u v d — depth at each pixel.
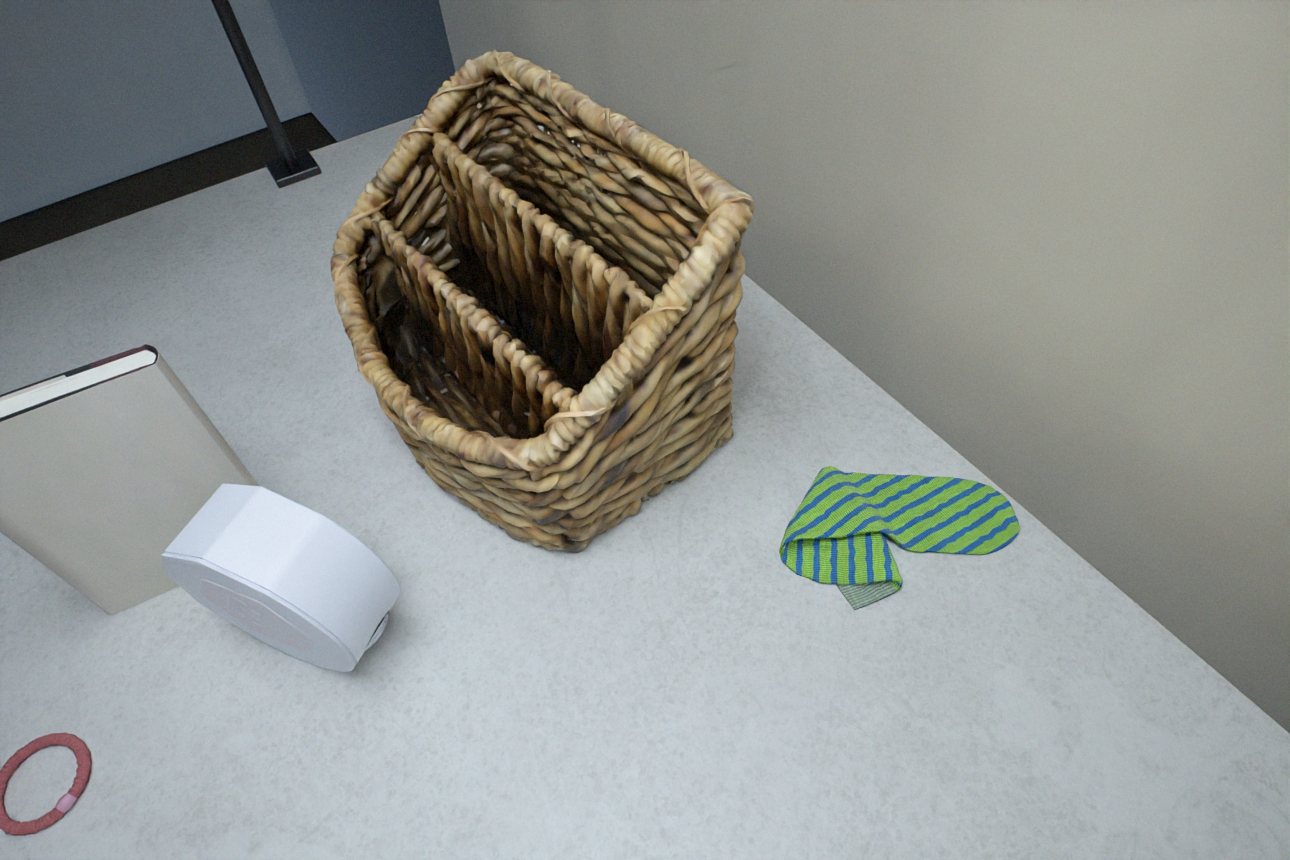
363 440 0.708
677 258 0.599
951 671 0.547
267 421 0.728
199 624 0.591
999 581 0.592
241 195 0.987
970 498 0.639
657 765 0.513
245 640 0.581
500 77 0.675
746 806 0.494
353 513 0.655
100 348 0.804
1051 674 0.543
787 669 0.553
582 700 0.544
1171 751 0.505
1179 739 0.509
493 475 0.549
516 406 0.600
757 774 0.507
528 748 0.523
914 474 0.662
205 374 0.773
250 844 0.487
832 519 0.616
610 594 0.598
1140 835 0.472
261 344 0.799
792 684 0.546
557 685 0.551
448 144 0.657
